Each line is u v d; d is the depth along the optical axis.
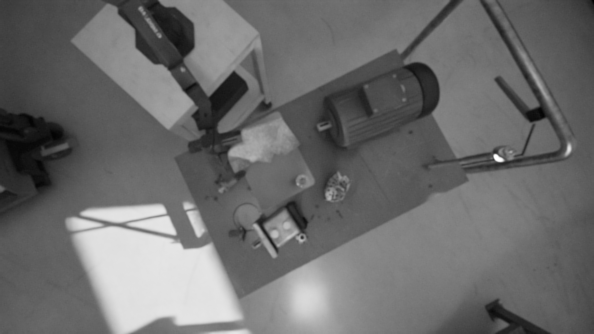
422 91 0.654
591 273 1.528
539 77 0.571
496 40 1.637
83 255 1.529
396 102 0.605
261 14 1.646
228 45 0.889
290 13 1.647
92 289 1.514
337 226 0.795
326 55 1.627
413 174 0.808
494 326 1.505
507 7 1.655
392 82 0.609
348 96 0.654
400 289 1.519
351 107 0.642
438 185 0.805
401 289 1.519
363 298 1.514
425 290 1.519
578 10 1.659
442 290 1.519
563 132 0.566
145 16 0.530
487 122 1.597
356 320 1.504
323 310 1.508
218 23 0.895
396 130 0.818
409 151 0.813
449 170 0.809
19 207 1.549
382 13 1.649
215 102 1.274
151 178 1.564
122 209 1.549
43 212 1.547
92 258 1.527
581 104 1.608
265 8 1.649
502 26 0.585
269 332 1.498
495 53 1.631
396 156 0.812
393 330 1.501
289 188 0.800
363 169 0.809
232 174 0.806
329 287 1.518
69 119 1.590
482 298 1.516
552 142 1.588
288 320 1.503
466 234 1.544
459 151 1.582
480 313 1.510
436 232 1.544
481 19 1.648
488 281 1.524
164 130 1.587
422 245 1.538
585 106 1.607
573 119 1.600
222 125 1.368
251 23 1.641
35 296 1.510
